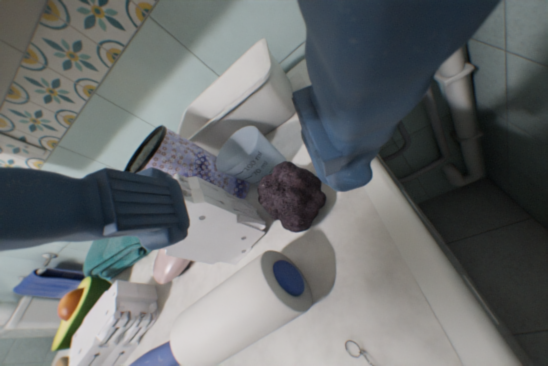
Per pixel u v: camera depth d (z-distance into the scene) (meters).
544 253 0.667
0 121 0.469
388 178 0.183
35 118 0.472
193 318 0.166
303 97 0.064
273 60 0.315
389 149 0.671
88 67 0.408
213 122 0.292
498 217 0.771
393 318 0.133
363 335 0.138
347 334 0.144
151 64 0.417
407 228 0.153
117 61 0.407
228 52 0.416
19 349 1.476
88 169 0.601
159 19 0.366
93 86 0.435
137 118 0.500
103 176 0.076
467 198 0.853
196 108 0.417
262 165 0.236
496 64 0.414
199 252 0.209
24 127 0.485
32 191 0.059
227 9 0.366
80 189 0.071
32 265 1.005
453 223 0.842
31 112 0.461
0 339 1.443
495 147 0.633
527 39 0.325
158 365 0.190
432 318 0.123
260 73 0.371
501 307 0.667
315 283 0.174
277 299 0.138
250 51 0.346
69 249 0.929
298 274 0.170
